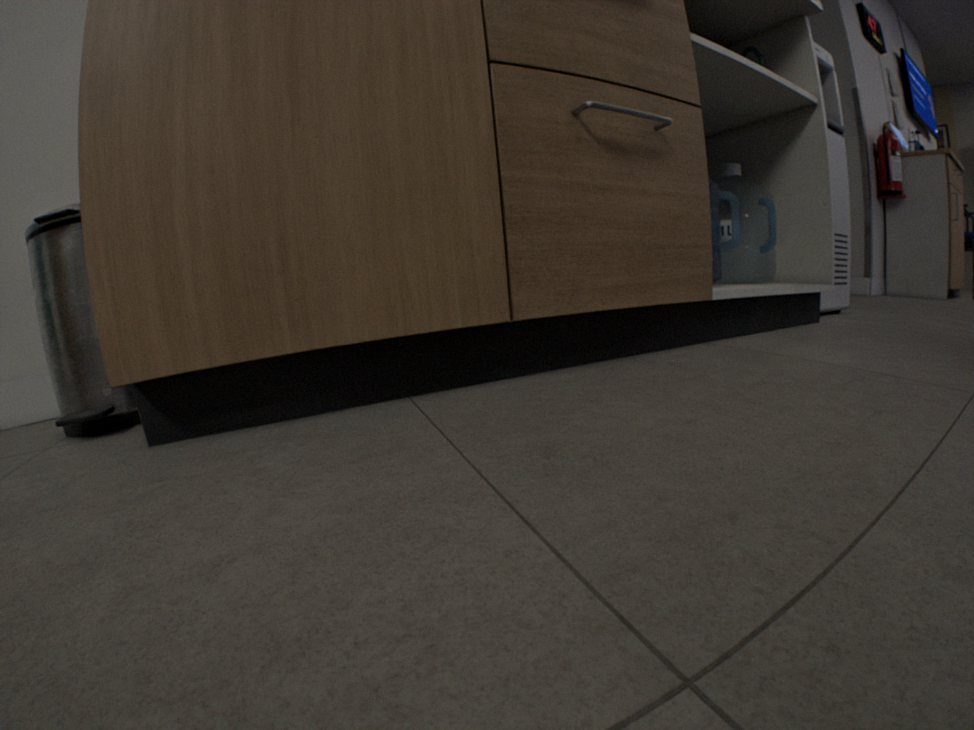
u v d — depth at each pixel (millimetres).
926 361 487
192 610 176
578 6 465
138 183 332
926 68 2452
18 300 595
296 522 263
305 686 137
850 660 111
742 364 575
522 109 474
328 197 416
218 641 157
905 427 288
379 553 226
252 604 184
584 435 373
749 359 602
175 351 387
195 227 369
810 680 110
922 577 134
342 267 439
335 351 513
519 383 583
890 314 1072
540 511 257
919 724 74
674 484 268
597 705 123
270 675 141
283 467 358
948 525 159
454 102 441
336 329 452
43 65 485
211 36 319
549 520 246
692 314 740
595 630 158
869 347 616
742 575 173
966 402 311
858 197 1831
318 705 129
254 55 344
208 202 368
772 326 858
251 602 185
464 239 486
